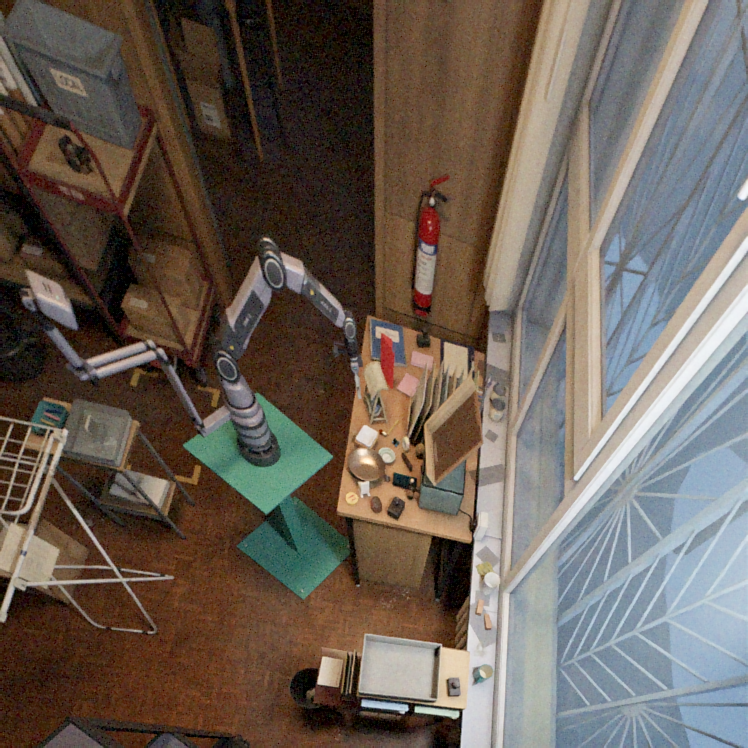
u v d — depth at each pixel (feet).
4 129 4.424
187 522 6.547
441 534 5.008
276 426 4.791
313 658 6.621
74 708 5.658
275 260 2.923
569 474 3.231
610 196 2.943
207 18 7.704
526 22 4.261
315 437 7.424
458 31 4.350
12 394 6.267
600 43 3.630
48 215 4.793
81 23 4.366
